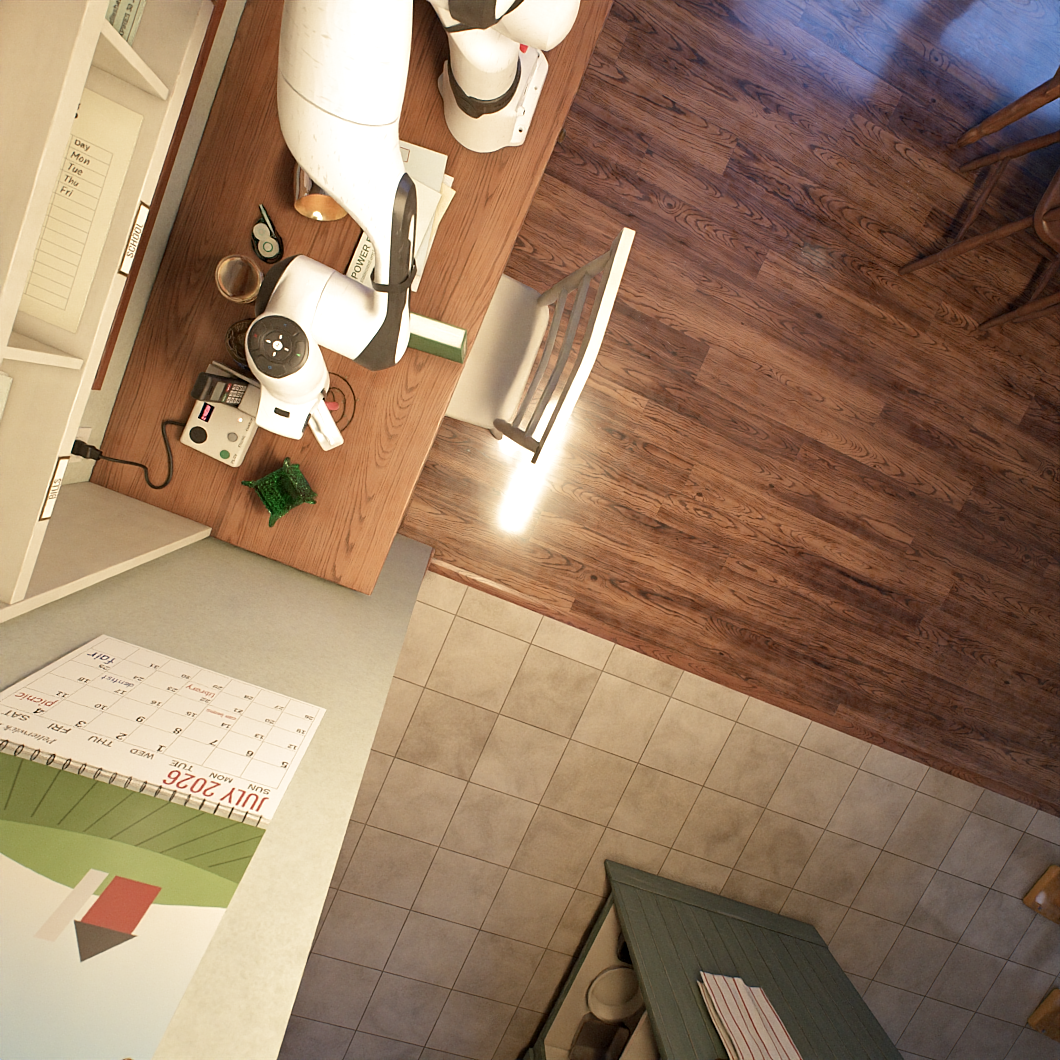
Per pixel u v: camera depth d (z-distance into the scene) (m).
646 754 2.170
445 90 0.979
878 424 2.020
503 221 1.068
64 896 0.403
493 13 0.474
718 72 1.754
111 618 0.754
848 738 2.250
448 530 1.933
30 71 0.436
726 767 2.217
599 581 2.022
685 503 2.001
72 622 0.711
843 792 2.294
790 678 2.173
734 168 1.811
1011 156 1.714
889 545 2.112
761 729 2.202
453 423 1.869
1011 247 1.951
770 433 1.986
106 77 0.546
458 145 1.036
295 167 0.958
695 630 2.096
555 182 1.765
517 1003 2.321
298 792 0.597
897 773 2.304
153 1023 0.355
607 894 2.269
